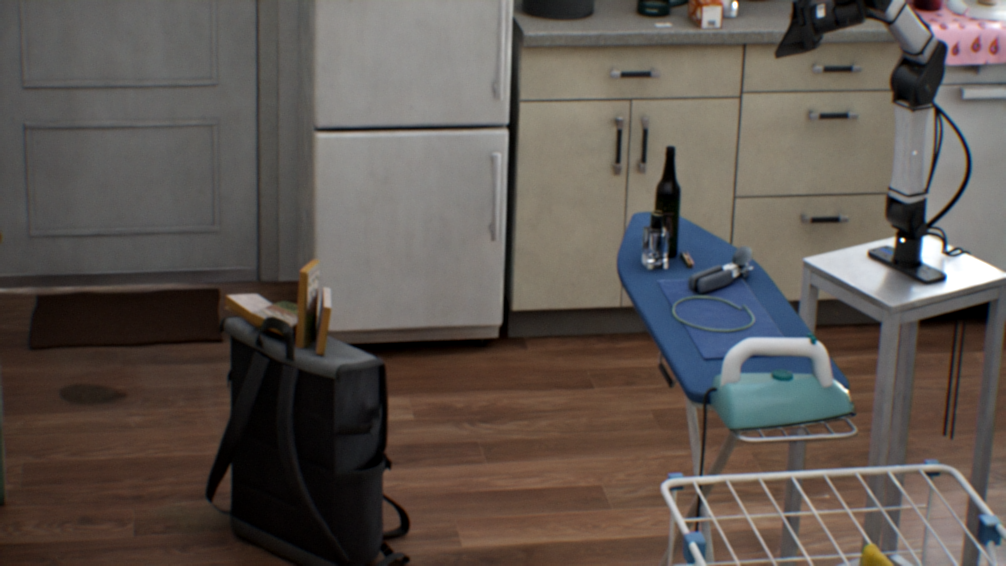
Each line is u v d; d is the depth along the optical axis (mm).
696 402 3912
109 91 6501
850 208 6463
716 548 5268
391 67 5949
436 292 6191
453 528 5308
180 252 6708
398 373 6169
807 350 3802
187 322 6441
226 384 6049
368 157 6020
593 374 6219
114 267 6682
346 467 4954
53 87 6460
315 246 6078
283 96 6609
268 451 5053
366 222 6080
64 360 6157
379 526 5017
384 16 5899
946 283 4468
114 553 5121
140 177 6606
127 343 6267
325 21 5871
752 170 6360
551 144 6210
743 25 6222
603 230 6328
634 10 6333
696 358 4048
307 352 4944
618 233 6341
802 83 6303
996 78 6385
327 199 6036
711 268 4392
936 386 6240
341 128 6044
